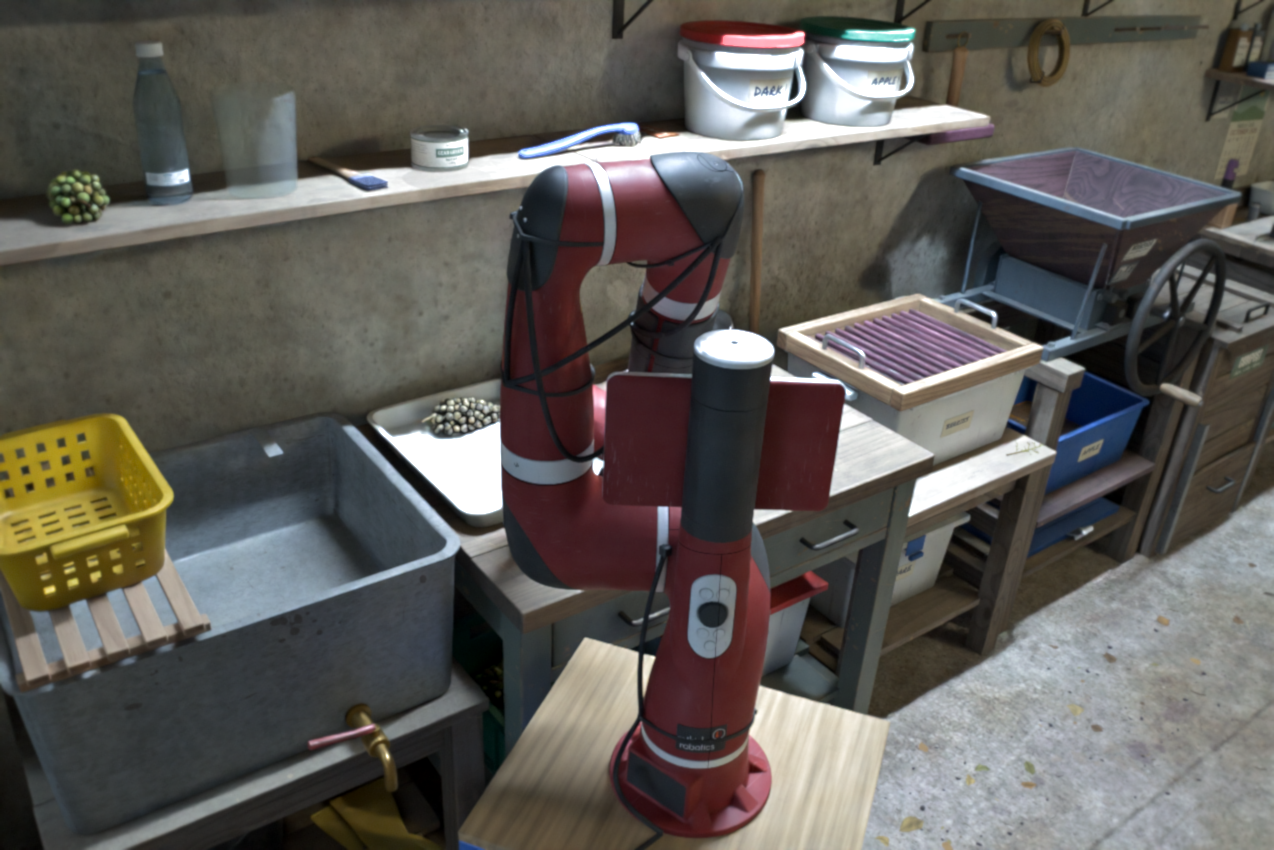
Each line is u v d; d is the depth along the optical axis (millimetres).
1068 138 2940
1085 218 2322
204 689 1369
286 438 1831
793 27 2188
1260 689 2620
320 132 1700
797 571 1914
